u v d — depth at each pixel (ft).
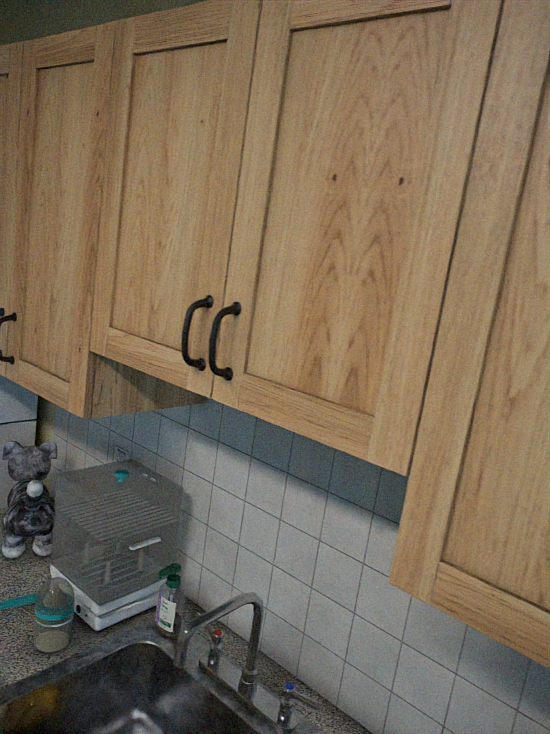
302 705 4.010
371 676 3.836
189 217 3.154
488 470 2.180
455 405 2.221
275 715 3.810
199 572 4.882
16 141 4.260
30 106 4.104
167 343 3.334
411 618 3.619
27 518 5.040
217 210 2.977
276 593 4.336
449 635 3.462
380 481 3.705
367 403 2.502
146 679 4.430
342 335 2.564
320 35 2.546
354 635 3.904
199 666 4.191
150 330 3.427
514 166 2.031
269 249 2.804
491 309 2.111
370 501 3.761
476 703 3.379
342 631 3.966
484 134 2.091
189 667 4.197
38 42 3.987
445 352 2.234
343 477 3.886
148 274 3.409
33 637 4.279
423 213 2.258
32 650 4.151
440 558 2.307
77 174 3.822
